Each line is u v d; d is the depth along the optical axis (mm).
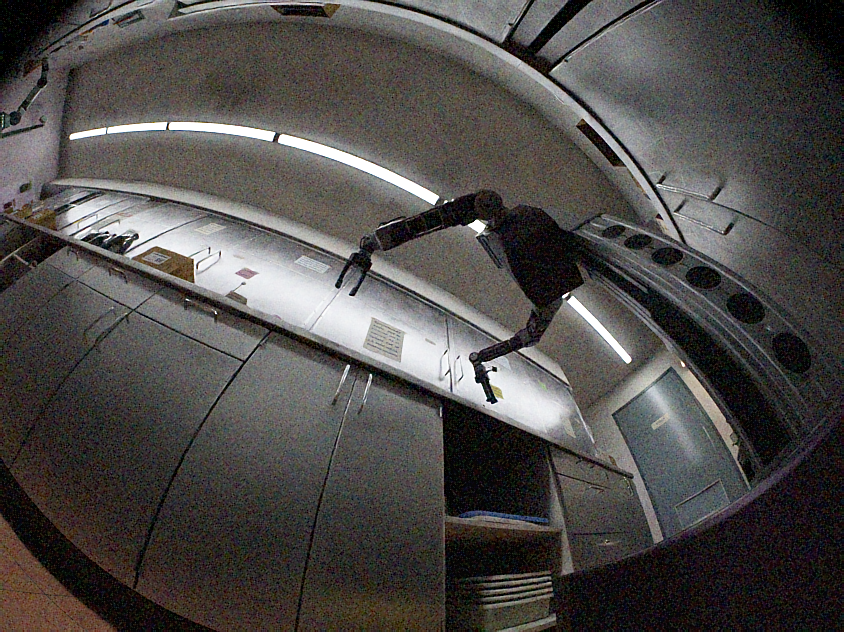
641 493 2131
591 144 993
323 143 1220
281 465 462
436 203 1595
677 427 1986
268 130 1033
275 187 1426
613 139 270
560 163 1285
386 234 693
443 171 1445
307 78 750
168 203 973
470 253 1936
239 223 1295
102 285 321
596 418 3117
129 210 700
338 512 468
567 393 2391
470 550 994
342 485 511
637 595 72
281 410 538
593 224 452
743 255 195
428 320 1702
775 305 97
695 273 210
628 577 82
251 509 374
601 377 2906
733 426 192
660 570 65
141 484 255
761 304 116
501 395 1547
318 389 634
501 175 1436
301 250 1441
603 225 415
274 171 1320
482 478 1349
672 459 1929
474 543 864
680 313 249
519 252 588
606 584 96
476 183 1502
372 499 527
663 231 1068
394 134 1221
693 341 245
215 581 255
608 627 79
